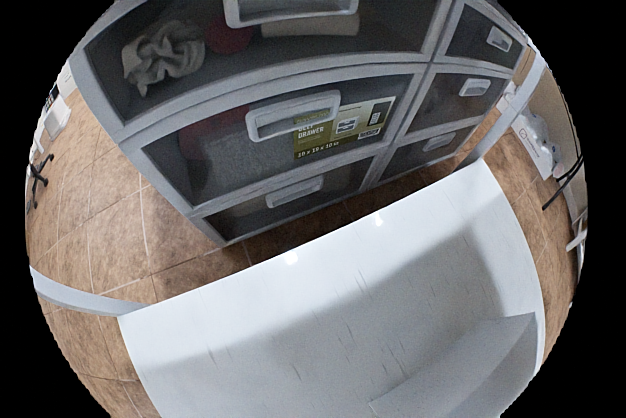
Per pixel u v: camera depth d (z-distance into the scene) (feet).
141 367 1.026
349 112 1.211
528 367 0.532
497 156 2.889
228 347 1.174
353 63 0.877
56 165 2.544
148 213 2.266
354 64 0.888
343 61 0.850
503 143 3.053
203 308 1.258
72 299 0.671
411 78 1.096
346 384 1.109
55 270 1.776
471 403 0.538
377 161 1.906
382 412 0.864
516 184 2.700
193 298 1.277
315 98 0.992
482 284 1.358
